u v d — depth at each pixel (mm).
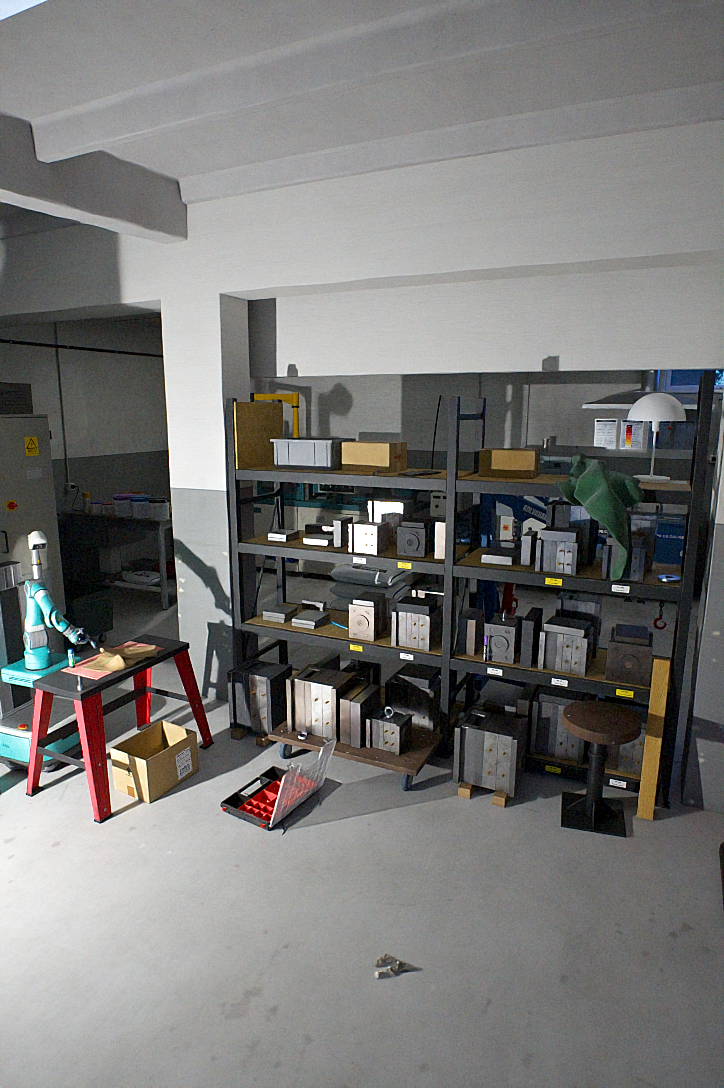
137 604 6261
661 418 2953
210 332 3702
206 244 3606
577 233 2794
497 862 2676
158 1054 1844
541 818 2968
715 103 2443
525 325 3425
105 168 3088
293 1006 2009
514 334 3457
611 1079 1767
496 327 3491
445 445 7582
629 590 2936
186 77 2334
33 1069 1786
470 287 3510
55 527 4615
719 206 2550
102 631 5147
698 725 2955
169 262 3735
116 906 2421
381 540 3517
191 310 3730
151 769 3063
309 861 2684
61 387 6364
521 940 2269
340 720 3333
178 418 3914
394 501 3763
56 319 4622
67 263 4071
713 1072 1776
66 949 2215
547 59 2248
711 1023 1930
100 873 2598
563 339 3356
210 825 2917
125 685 4411
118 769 3145
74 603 4852
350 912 2405
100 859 2681
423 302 3636
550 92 2510
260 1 1885
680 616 2858
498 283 3443
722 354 3060
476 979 2109
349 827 2909
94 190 3047
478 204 2948
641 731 3089
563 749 3275
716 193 2546
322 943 2259
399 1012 1989
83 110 2567
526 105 2631
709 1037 1884
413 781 3276
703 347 3089
